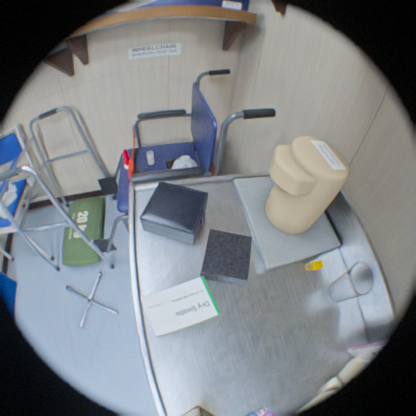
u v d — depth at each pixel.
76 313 0.918
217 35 0.698
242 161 1.081
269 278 0.381
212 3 0.407
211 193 0.497
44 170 1.074
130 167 0.864
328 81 0.366
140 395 0.679
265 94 0.700
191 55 0.780
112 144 1.119
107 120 0.973
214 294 0.356
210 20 0.617
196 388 0.242
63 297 0.957
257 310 0.341
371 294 0.303
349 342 0.284
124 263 1.166
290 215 0.381
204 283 0.319
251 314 0.336
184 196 0.420
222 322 0.325
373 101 0.256
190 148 1.072
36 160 0.981
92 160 1.166
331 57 0.314
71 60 0.577
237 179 0.504
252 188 0.491
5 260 0.936
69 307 0.929
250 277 0.381
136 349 0.863
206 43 0.732
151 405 0.645
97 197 1.339
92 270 1.105
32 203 1.259
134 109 0.971
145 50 0.698
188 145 1.086
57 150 1.000
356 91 0.292
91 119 0.930
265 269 0.381
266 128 0.761
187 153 1.042
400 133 0.214
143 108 0.982
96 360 0.766
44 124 0.814
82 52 0.535
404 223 0.240
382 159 0.281
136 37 0.622
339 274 0.388
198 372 0.263
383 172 0.285
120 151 1.180
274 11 0.412
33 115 0.726
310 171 0.291
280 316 0.334
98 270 1.112
